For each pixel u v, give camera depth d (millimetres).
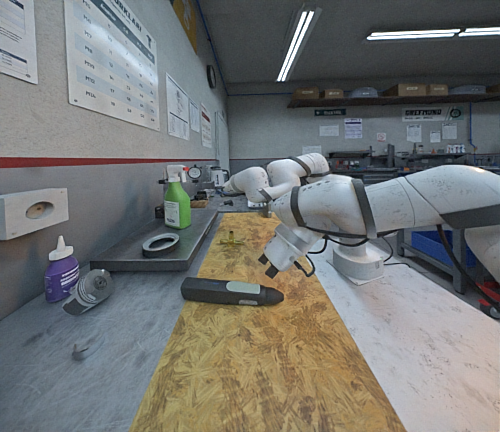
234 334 230
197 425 152
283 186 415
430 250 1271
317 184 270
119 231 507
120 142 522
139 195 604
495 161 3234
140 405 165
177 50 985
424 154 3076
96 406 166
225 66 2760
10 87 282
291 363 196
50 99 340
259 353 207
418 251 1342
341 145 3313
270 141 3353
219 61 2565
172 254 373
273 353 207
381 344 325
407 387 264
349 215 227
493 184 157
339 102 3067
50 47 342
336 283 485
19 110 293
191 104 1195
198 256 421
